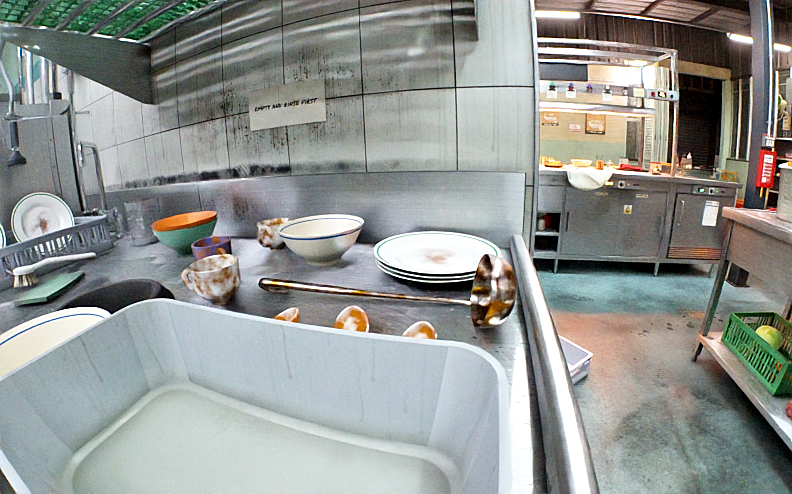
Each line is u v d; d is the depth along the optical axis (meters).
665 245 2.241
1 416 0.108
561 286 2.383
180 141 0.836
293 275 0.562
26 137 0.795
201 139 0.812
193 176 0.855
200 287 0.422
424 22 0.583
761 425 0.790
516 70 0.566
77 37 0.541
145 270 0.603
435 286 0.497
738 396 0.979
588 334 1.722
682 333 1.554
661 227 2.190
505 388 0.143
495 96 0.593
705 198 2.010
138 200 0.850
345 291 0.444
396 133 0.669
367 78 0.649
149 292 0.463
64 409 0.156
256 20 0.671
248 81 0.724
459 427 0.184
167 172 0.885
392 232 0.712
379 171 0.688
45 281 0.533
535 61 0.545
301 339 0.209
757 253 0.903
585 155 5.071
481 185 0.631
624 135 4.760
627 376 1.321
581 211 2.395
